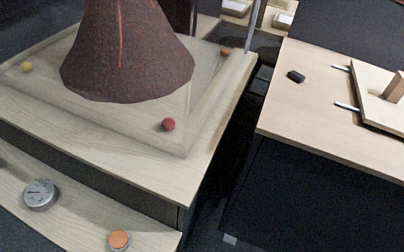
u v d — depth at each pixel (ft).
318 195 2.051
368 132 1.817
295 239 2.737
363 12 2.431
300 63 2.507
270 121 1.778
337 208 2.068
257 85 6.216
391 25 2.378
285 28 3.283
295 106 1.946
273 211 2.504
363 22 2.500
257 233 2.998
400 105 2.001
